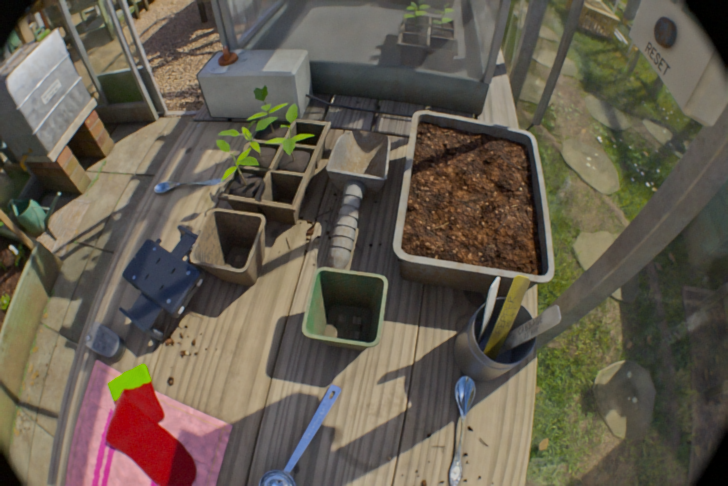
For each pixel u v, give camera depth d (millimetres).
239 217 411
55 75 1133
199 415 346
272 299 422
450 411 355
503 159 456
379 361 385
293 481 301
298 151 479
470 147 472
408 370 379
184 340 395
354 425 350
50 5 1027
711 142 146
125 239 468
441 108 595
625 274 284
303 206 489
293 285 431
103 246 1405
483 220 413
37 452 889
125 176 1620
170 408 348
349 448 337
